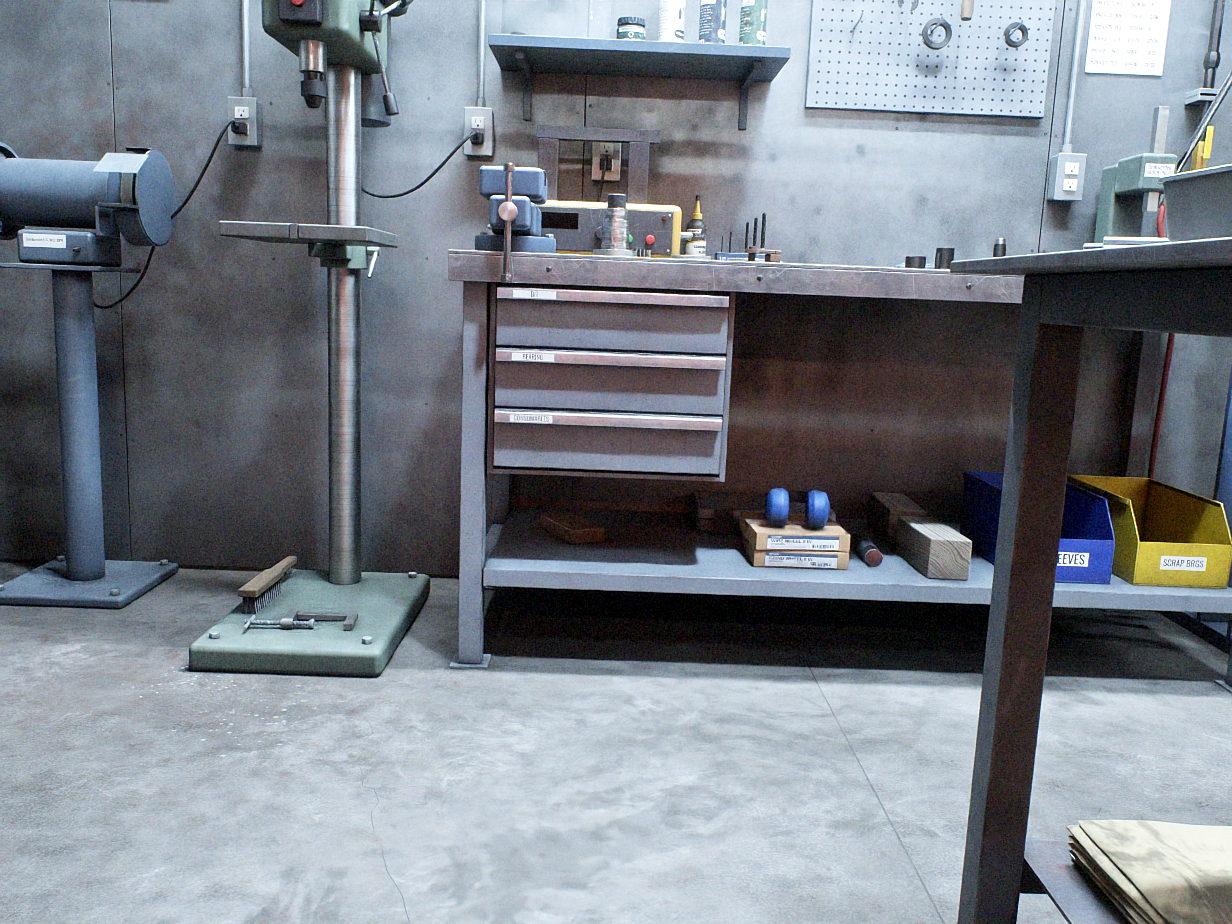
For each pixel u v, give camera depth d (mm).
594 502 2832
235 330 2747
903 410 2796
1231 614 2274
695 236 2630
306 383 2772
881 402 2792
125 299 2731
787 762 1813
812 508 2272
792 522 2370
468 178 2687
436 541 2846
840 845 1545
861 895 1417
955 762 1840
